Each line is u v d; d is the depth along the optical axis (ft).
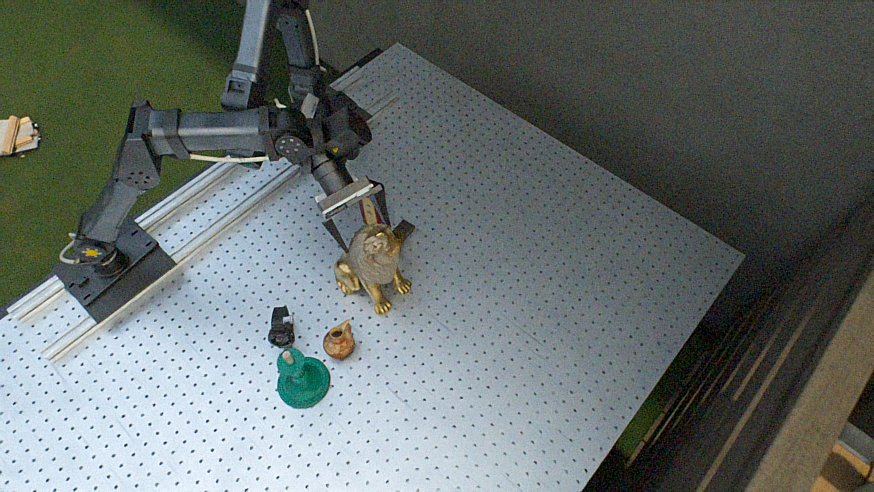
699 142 4.819
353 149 3.138
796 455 2.275
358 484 3.218
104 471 3.253
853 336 2.553
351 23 7.489
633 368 3.591
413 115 4.789
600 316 3.785
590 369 3.587
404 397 3.488
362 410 3.444
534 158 4.534
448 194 4.337
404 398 3.484
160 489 3.202
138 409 3.445
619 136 5.421
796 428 2.332
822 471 2.835
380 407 3.454
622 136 5.394
